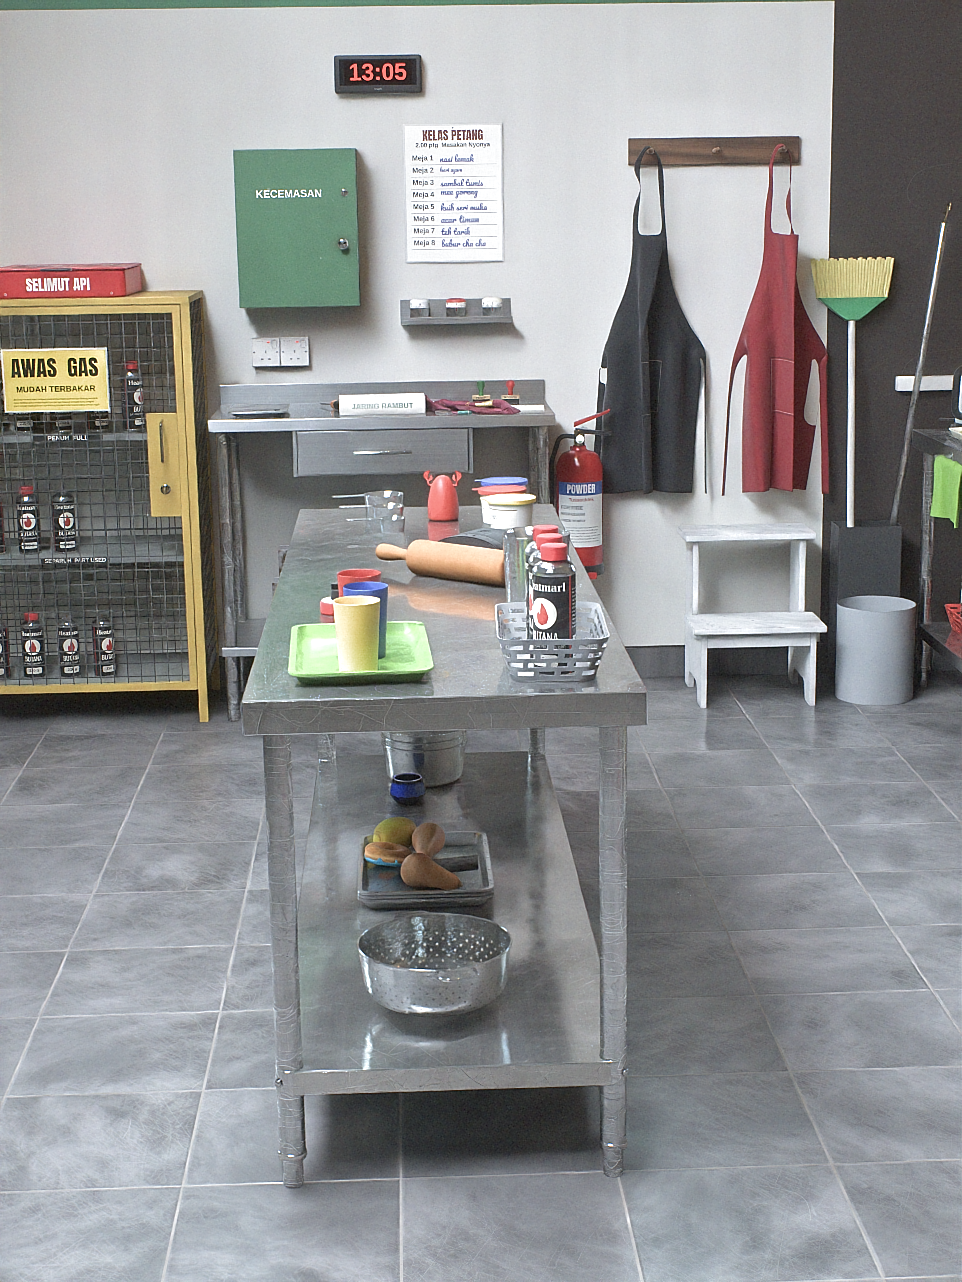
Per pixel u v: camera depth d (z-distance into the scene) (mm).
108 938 4187
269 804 2979
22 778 5358
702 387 6175
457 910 3752
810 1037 3646
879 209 6081
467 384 6131
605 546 6272
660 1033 3673
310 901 3811
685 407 6169
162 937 4188
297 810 5042
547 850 4087
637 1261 2891
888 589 6188
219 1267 2891
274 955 3034
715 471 6235
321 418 5700
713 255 6088
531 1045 3152
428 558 3799
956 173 6067
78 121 5923
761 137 6001
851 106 6010
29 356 5656
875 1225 2981
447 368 6129
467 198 6013
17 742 5716
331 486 6193
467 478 6206
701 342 6145
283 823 2983
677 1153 3214
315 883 3911
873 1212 3019
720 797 5098
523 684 2984
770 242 6019
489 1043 3161
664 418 6115
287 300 5917
